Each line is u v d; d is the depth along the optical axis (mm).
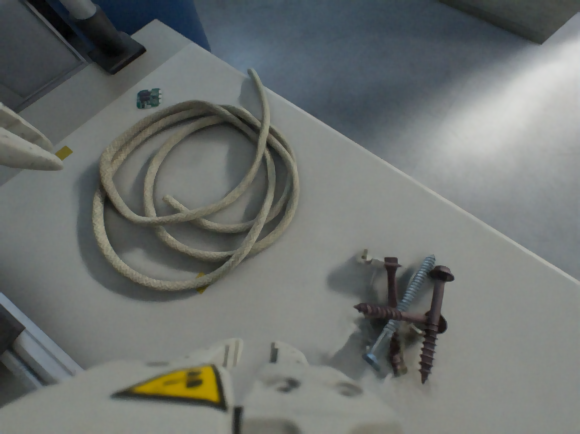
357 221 214
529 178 992
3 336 162
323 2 1411
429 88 1169
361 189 225
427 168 1015
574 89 1154
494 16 1297
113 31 267
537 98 1138
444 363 175
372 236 209
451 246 205
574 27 1305
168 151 238
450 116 1109
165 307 191
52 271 203
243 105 262
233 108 237
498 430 161
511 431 161
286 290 195
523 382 171
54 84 1143
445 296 191
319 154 239
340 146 242
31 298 195
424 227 211
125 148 234
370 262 190
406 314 160
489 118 1102
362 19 1353
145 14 480
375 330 184
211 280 188
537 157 1026
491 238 207
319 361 177
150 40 304
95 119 258
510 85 1169
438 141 1062
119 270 192
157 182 231
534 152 1035
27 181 233
